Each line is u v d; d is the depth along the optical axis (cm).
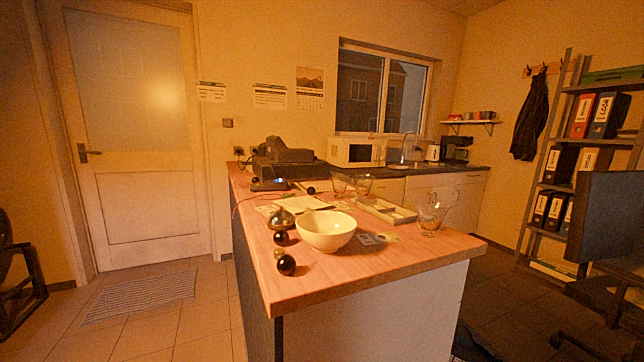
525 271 217.5
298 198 96.0
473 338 128.6
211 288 179.7
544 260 208.9
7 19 133.4
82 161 172.2
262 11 185.2
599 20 180.9
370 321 53.0
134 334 138.1
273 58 196.3
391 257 53.7
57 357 123.1
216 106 186.9
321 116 225.9
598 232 114.4
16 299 161.8
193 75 188.8
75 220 168.8
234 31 180.4
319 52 211.2
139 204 194.7
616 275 94.3
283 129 213.5
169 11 173.8
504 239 252.1
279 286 42.4
